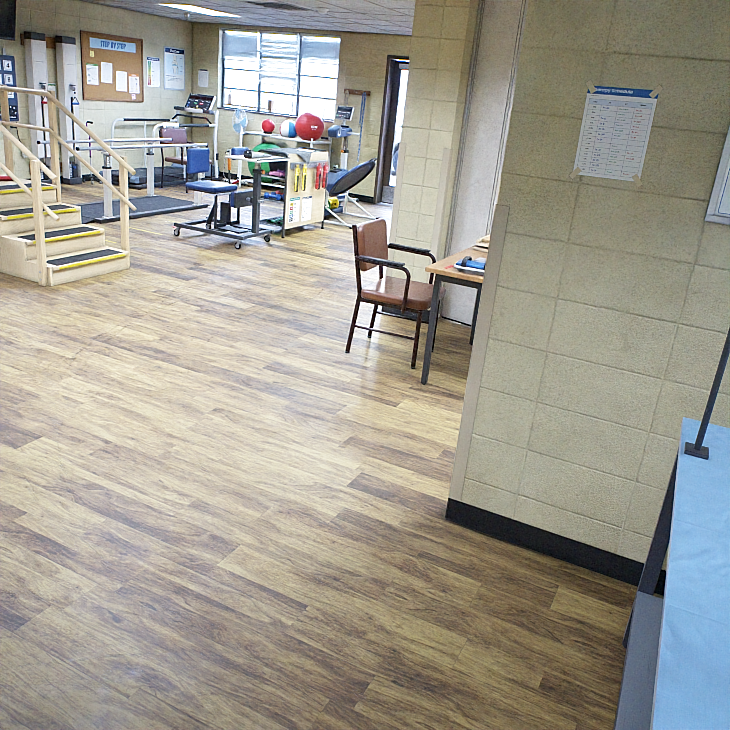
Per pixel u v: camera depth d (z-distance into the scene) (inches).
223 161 481.56
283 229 314.74
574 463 104.50
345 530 111.63
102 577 95.99
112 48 408.78
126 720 75.25
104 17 399.07
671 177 87.90
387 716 78.98
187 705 77.81
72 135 399.46
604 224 93.08
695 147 85.77
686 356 93.10
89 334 181.58
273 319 207.10
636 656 78.40
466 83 198.11
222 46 458.91
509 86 192.63
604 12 86.07
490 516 113.40
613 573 106.49
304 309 219.15
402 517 116.57
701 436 73.23
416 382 172.01
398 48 405.08
